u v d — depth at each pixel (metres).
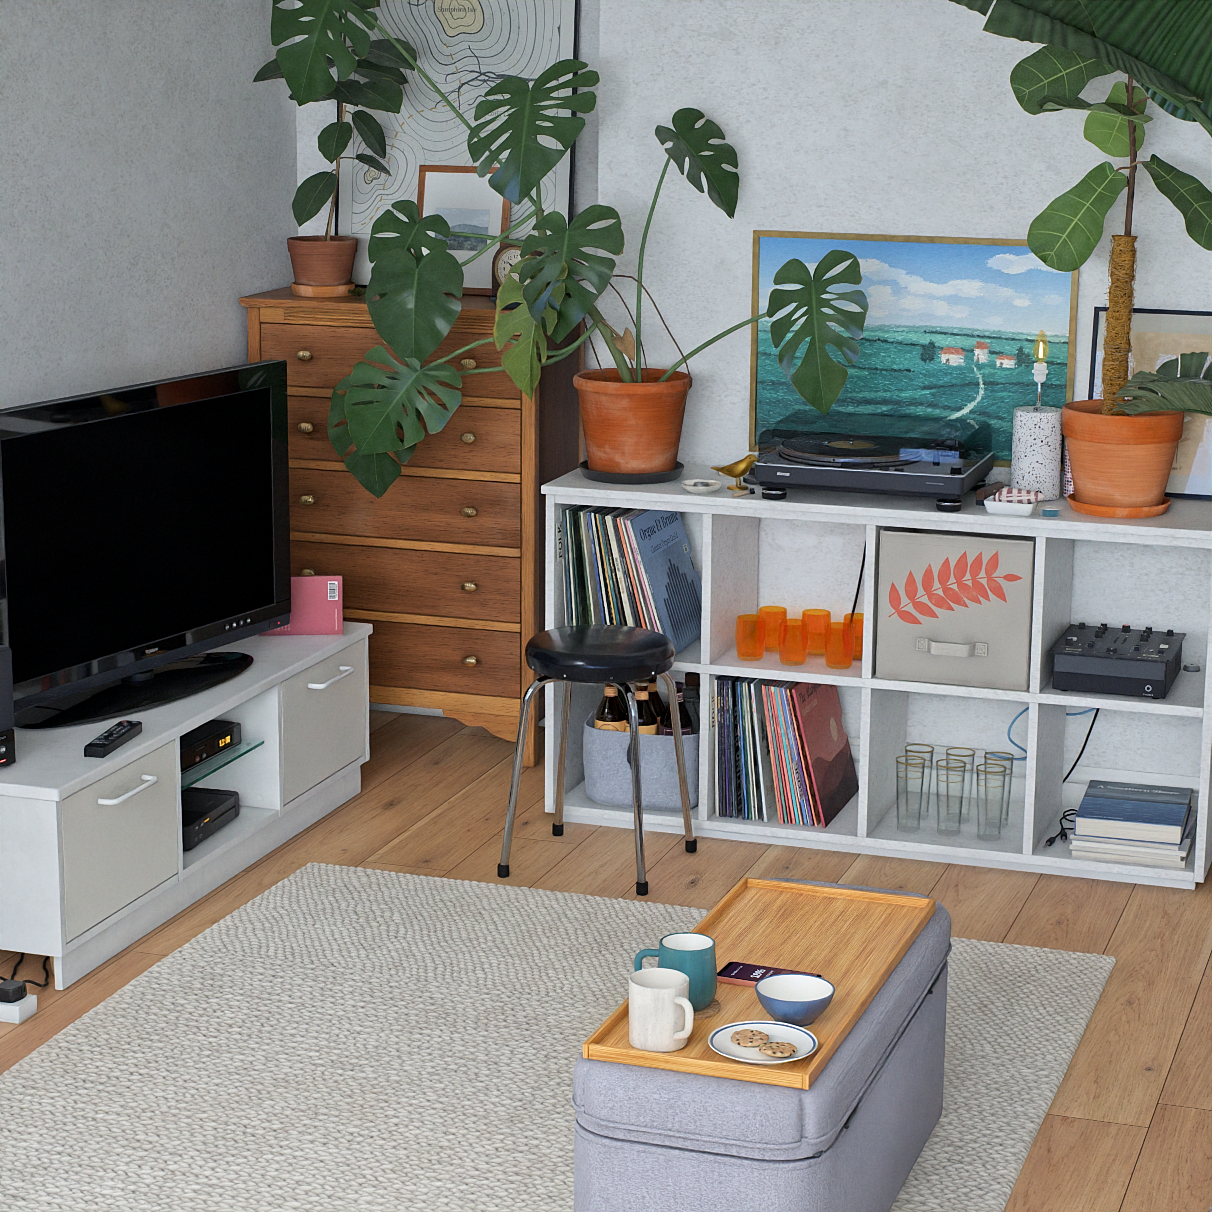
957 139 5.907
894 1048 3.965
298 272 6.546
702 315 6.173
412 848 5.918
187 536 5.663
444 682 6.569
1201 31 4.862
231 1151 4.343
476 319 6.349
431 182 6.629
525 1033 4.849
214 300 6.455
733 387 6.184
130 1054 4.736
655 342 6.222
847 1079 3.659
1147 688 5.626
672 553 6.112
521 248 5.892
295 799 5.953
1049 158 5.852
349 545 6.576
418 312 5.961
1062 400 5.939
